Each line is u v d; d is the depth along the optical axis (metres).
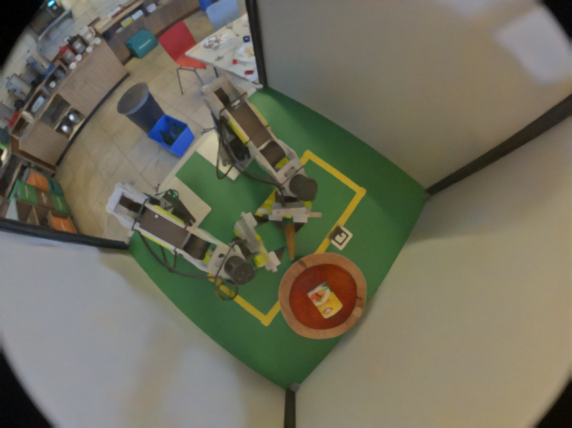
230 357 0.664
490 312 0.231
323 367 0.633
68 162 1.873
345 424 0.310
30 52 0.687
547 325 0.113
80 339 0.251
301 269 0.678
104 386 0.210
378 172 0.858
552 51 0.123
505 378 0.125
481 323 0.235
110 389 0.215
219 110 0.443
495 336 0.190
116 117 2.002
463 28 0.250
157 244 0.783
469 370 0.191
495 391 0.124
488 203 0.398
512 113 0.309
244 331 0.712
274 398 0.562
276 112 0.924
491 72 0.282
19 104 0.920
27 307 0.171
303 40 0.585
